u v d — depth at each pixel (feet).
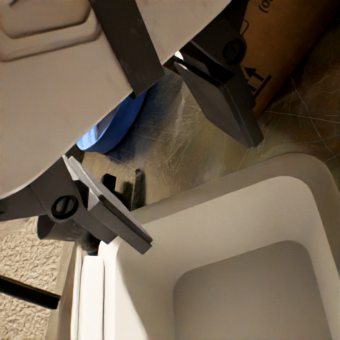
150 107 1.896
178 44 0.349
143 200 1.632
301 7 1.060
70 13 0.286
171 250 0.895
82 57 0.306
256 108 1.204
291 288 0.792
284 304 0.780
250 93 0.530
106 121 2.272
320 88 1.057
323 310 0.731
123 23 0.301
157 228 0.864
